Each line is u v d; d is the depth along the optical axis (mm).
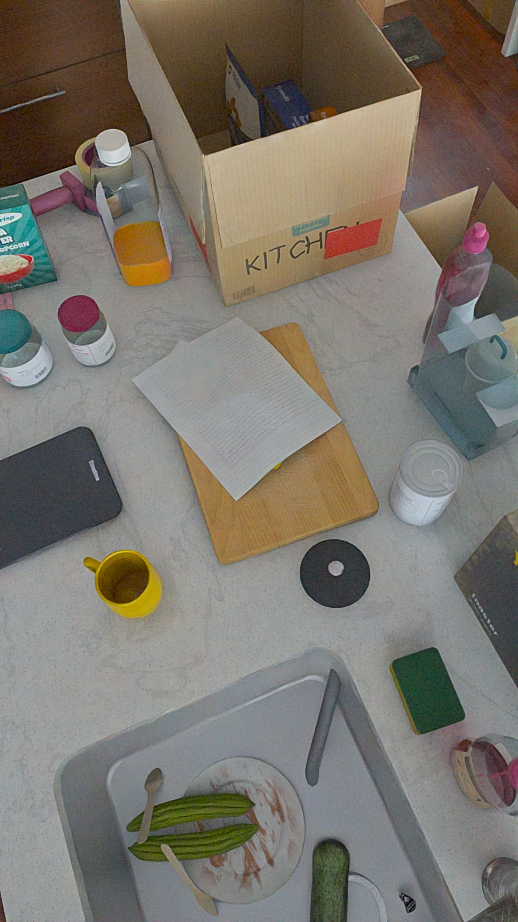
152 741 1080
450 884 782
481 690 871
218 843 989
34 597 954
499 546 748
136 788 1064
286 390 1037
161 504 1005
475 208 2427
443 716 830
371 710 867
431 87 2714
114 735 887
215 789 1049
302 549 964
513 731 848
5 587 963
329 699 1025
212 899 975
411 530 968
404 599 926
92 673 905
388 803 1011
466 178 2492
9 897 799
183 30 1136
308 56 1230
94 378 1108
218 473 997
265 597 937
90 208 1245
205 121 1303
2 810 839
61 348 1137
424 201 2454
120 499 993
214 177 902
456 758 798
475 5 2905
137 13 1085
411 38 2815
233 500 979
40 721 882
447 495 872
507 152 2538
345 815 1033
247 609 931
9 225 1066
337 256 1143
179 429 1033
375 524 975
